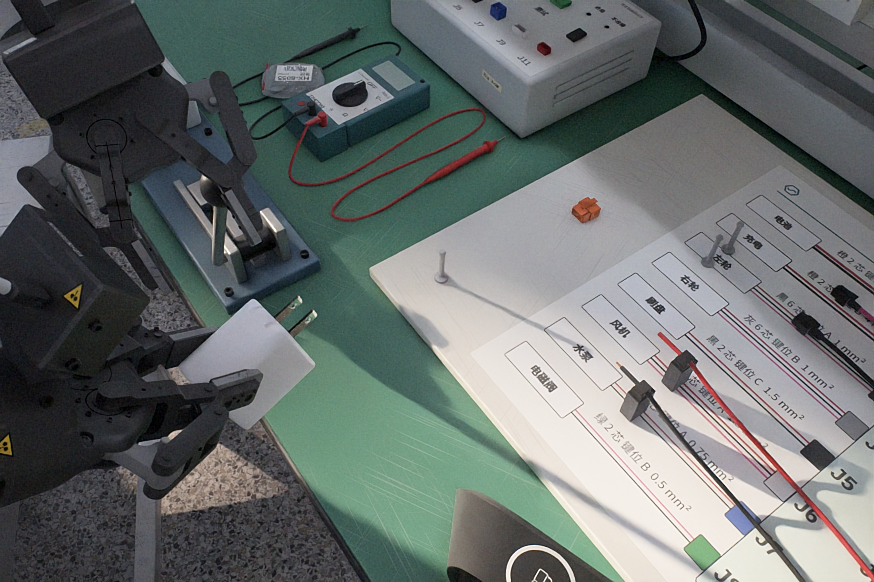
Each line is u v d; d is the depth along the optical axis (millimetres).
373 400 797
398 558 699
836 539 703
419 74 1125
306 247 897
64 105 372
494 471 753
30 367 347
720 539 701
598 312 853
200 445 406
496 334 832
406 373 818
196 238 902
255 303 489
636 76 1100
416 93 1041
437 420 785
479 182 993
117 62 375
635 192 967
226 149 994
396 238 932
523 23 1037
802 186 980
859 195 994
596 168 992
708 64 1077
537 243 912
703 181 982
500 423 768
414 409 792
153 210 951
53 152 452
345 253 916
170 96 465
